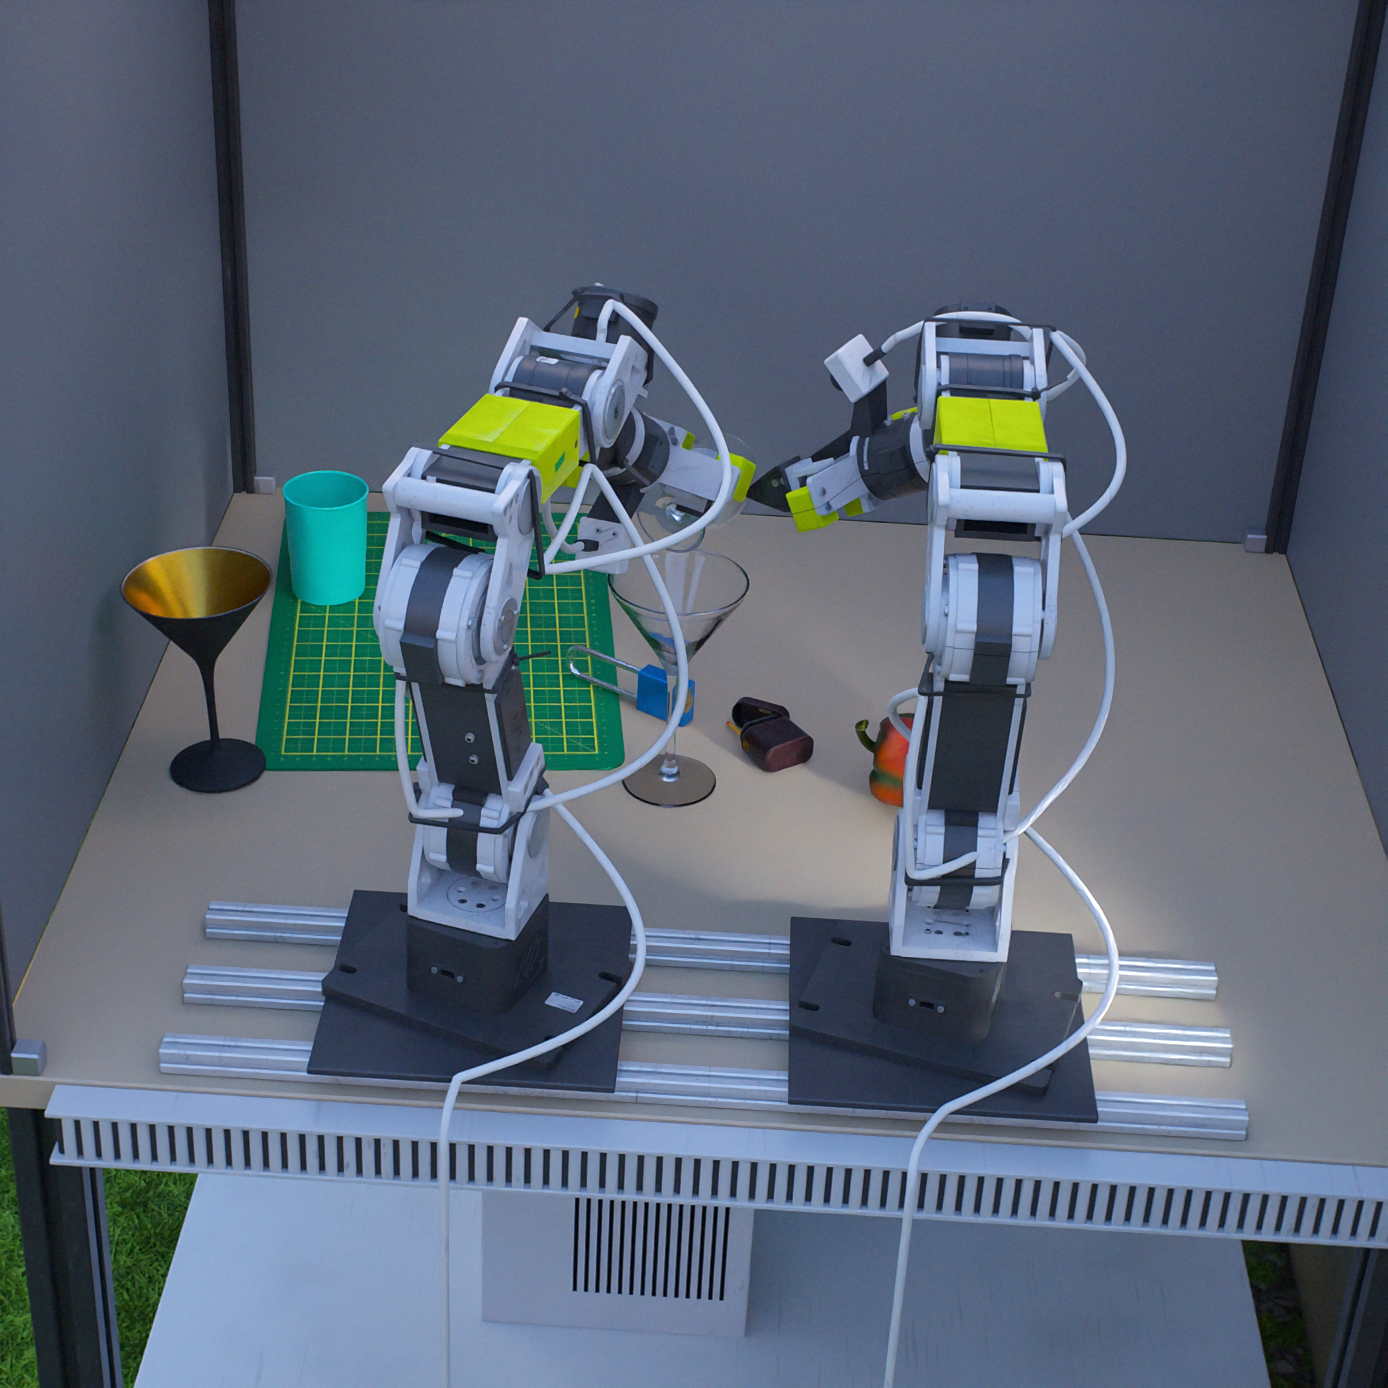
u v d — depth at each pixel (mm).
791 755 2085
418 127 2295
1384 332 2126
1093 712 2187
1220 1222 1703
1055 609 1567
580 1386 2231
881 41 2237
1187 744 2149
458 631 1538
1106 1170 1692
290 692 2153
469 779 1681
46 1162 1785
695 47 2247
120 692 2053
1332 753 2147
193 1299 2300
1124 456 1687
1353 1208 1688
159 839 1965
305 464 2471
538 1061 1703
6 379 1683
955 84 2254
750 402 2417
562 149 2299
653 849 1983
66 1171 1774
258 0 2243
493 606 1547
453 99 2280
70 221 1819
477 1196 2431
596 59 2256
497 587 1547
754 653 2248
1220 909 1947
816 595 2343
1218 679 2244
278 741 2087
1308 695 2227
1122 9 2214
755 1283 2348
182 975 1823
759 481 1846
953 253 2333
